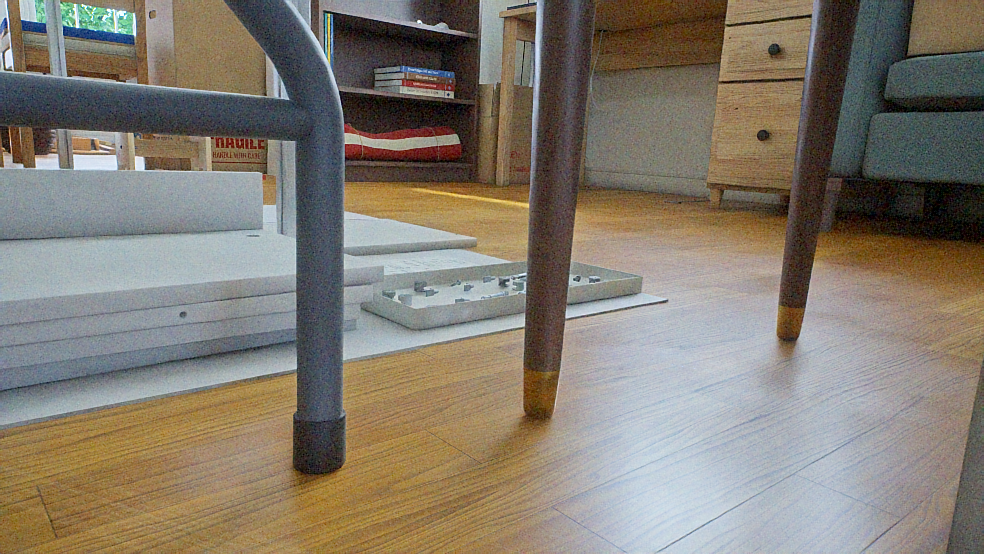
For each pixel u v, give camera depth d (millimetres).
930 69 1504
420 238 1150
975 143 1465
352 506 340
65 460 375
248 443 403
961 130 1482
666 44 2988
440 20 3254
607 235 1471
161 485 353
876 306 878
